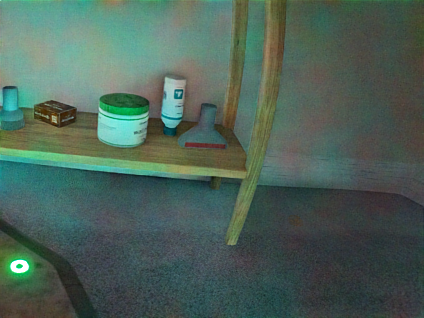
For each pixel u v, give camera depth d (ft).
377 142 2.601
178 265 2.243
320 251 2.060
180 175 3.361
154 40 2.976
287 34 2.569
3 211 2.911
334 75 2.526
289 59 2.655
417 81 2.303
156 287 2.068
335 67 2.493
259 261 2.142
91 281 2.160
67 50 3.211
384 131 2.540
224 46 2.819
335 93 2.587
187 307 1.869
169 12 2.841
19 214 2.874
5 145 2.571
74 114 2.965
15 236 1.326
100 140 2.627
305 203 2.739
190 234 2.554
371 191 2.760
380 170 2.654
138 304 1.945
